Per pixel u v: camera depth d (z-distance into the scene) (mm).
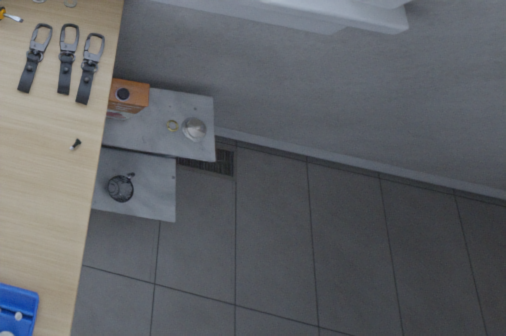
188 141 817
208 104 854
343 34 520
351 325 1082
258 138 1229
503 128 702
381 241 1177
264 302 1105
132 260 1149
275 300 1107
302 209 1216
